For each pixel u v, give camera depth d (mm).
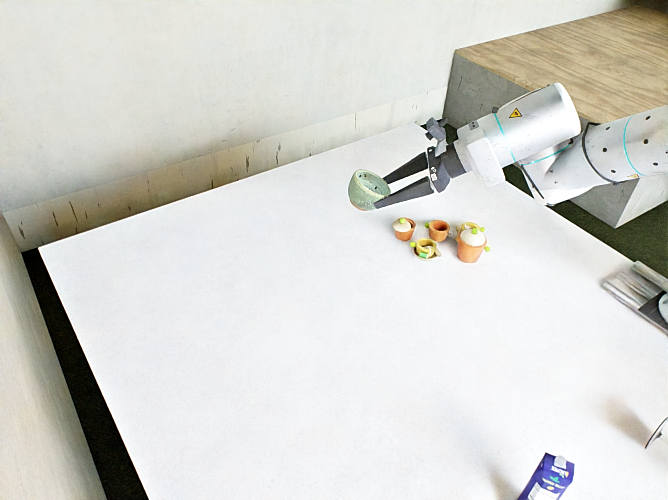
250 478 964
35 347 1415
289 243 1446
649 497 970
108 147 2441
